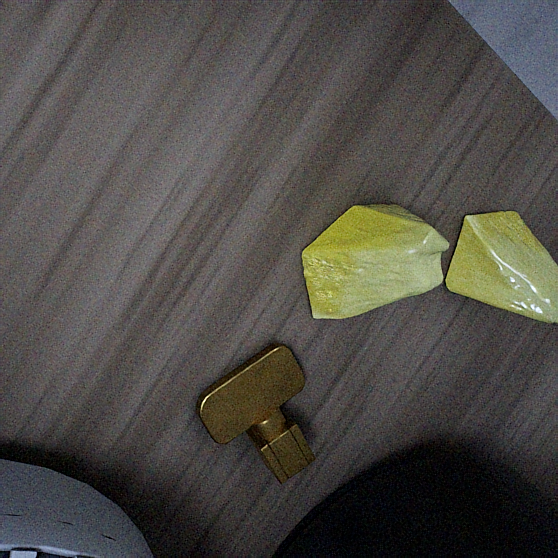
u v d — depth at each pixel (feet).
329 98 0.511
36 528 0.424
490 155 0.607
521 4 1.417
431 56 0.538
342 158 0.537
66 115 0.430
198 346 0.542
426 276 0.514
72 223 0.458
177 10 0.437
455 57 0.549
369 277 0.530
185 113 0.465
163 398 0.545
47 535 0.423
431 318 0.651
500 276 0.610
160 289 0.507
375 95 0.529
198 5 0.442
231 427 0.565
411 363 0.662
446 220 0.612
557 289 0.606
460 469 0.651
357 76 0.515
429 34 0.530
